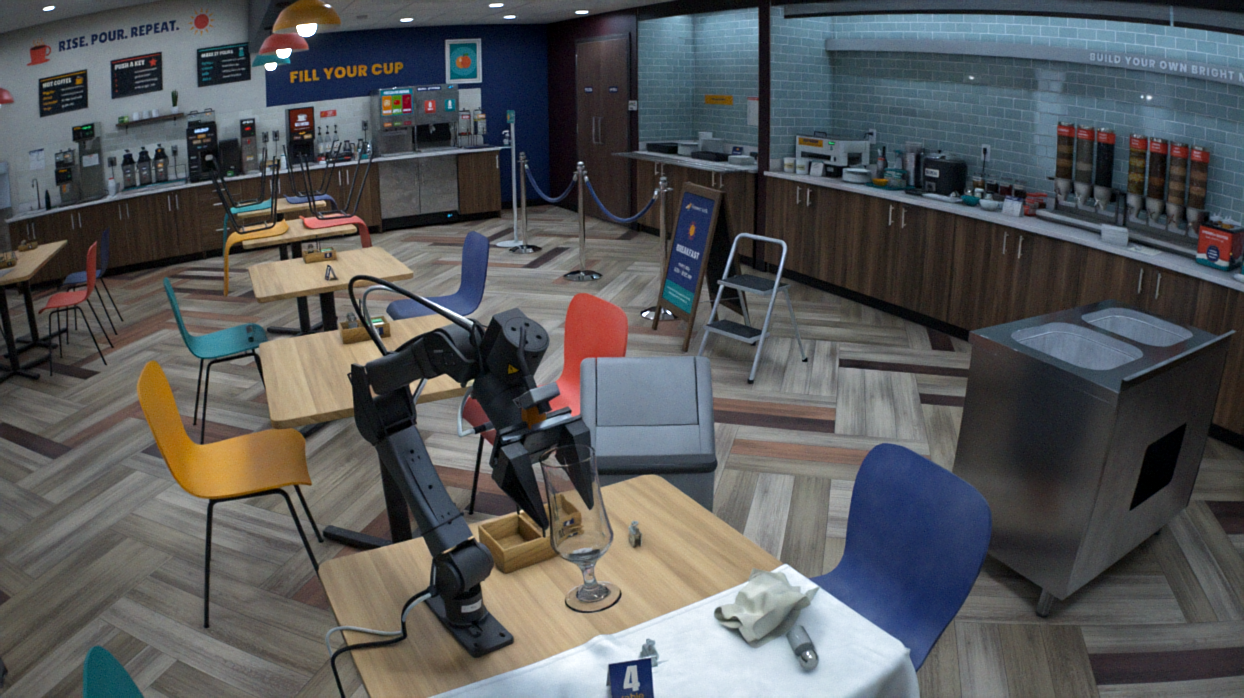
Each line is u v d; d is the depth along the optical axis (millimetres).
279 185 7817
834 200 5637
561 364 4492
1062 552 2013
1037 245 4121
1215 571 2183
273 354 2428
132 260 7196
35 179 6659
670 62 7950
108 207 6897
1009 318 4401
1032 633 2081
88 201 6858
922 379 4187
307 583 2433
